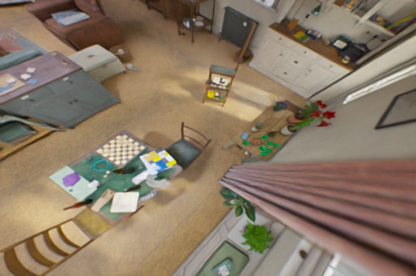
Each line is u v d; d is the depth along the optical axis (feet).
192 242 5.750
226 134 7.560
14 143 5.596
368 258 0.763
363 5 5.387
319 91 8.667
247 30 8.342
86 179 4.037
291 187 1.938
